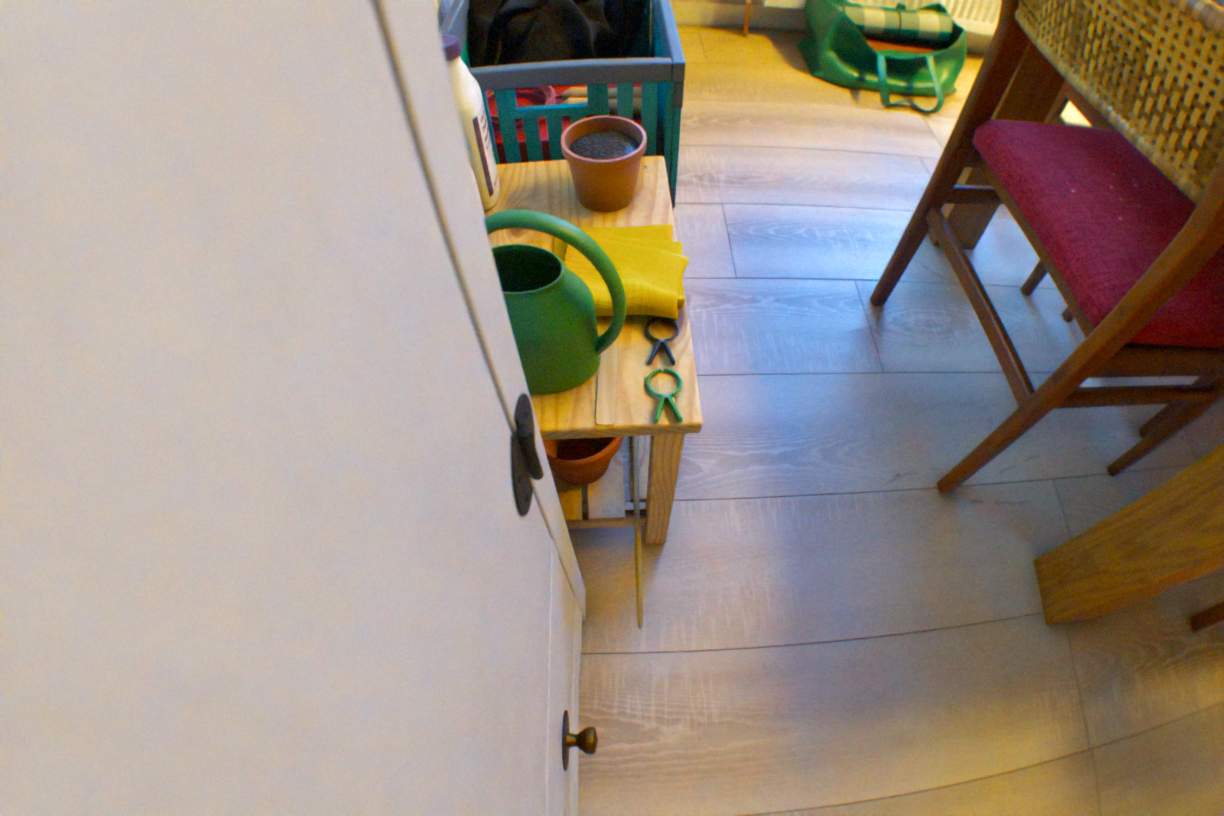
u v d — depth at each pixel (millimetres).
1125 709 694
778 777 705
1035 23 537
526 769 311
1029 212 664
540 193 721
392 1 133
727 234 1241
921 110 1540
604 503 811
